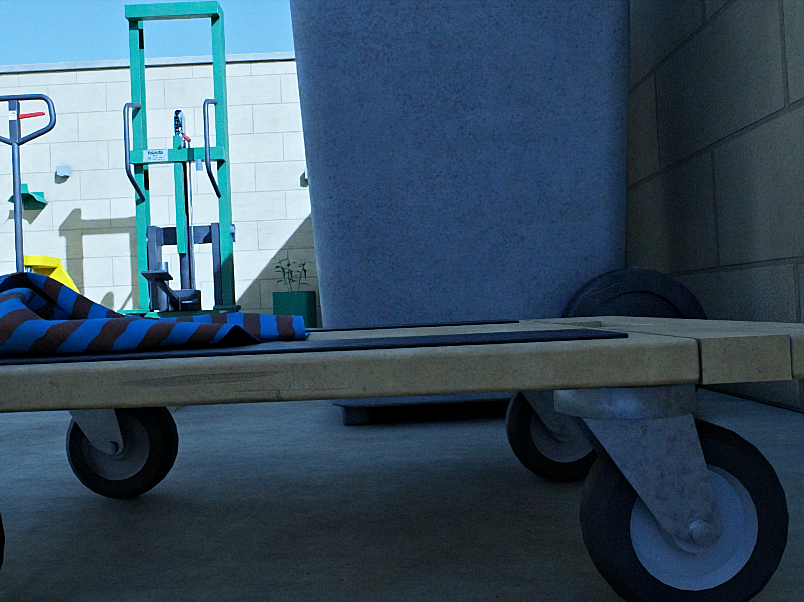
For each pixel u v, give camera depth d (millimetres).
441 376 257
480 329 453
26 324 297
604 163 859
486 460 670
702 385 1120
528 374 256
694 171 1113
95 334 304
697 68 1083
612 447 304
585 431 343
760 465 310
